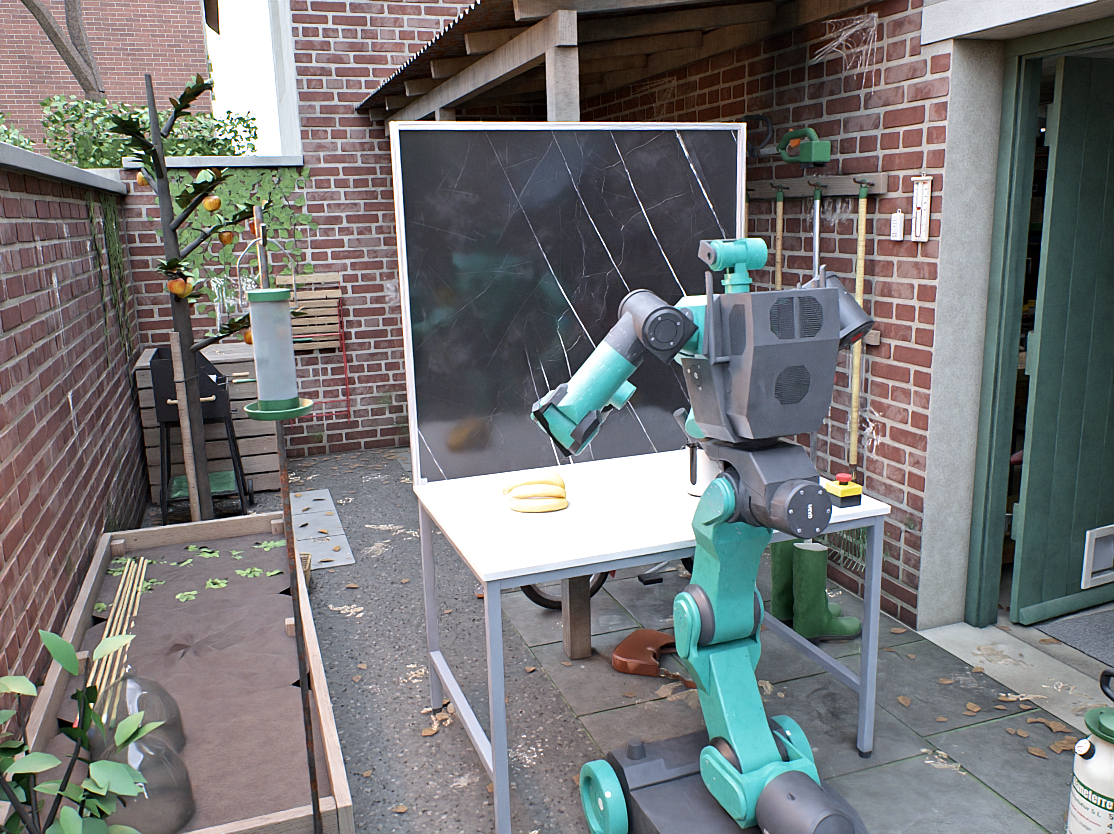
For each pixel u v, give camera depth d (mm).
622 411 2960
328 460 5969
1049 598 3413
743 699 2113
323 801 1870
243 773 2055
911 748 2643
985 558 3303
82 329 3631
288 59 5926
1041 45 2851
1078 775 2110
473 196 2658
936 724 2760
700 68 4432
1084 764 2091
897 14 3136
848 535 3681
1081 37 2717
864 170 3372
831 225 3589
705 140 2876
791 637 2878
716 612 2081
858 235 3309
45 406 2814
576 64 2808
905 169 3172
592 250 2817
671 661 3191
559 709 2912
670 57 4610
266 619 2820
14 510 2328
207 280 5642
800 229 3791
